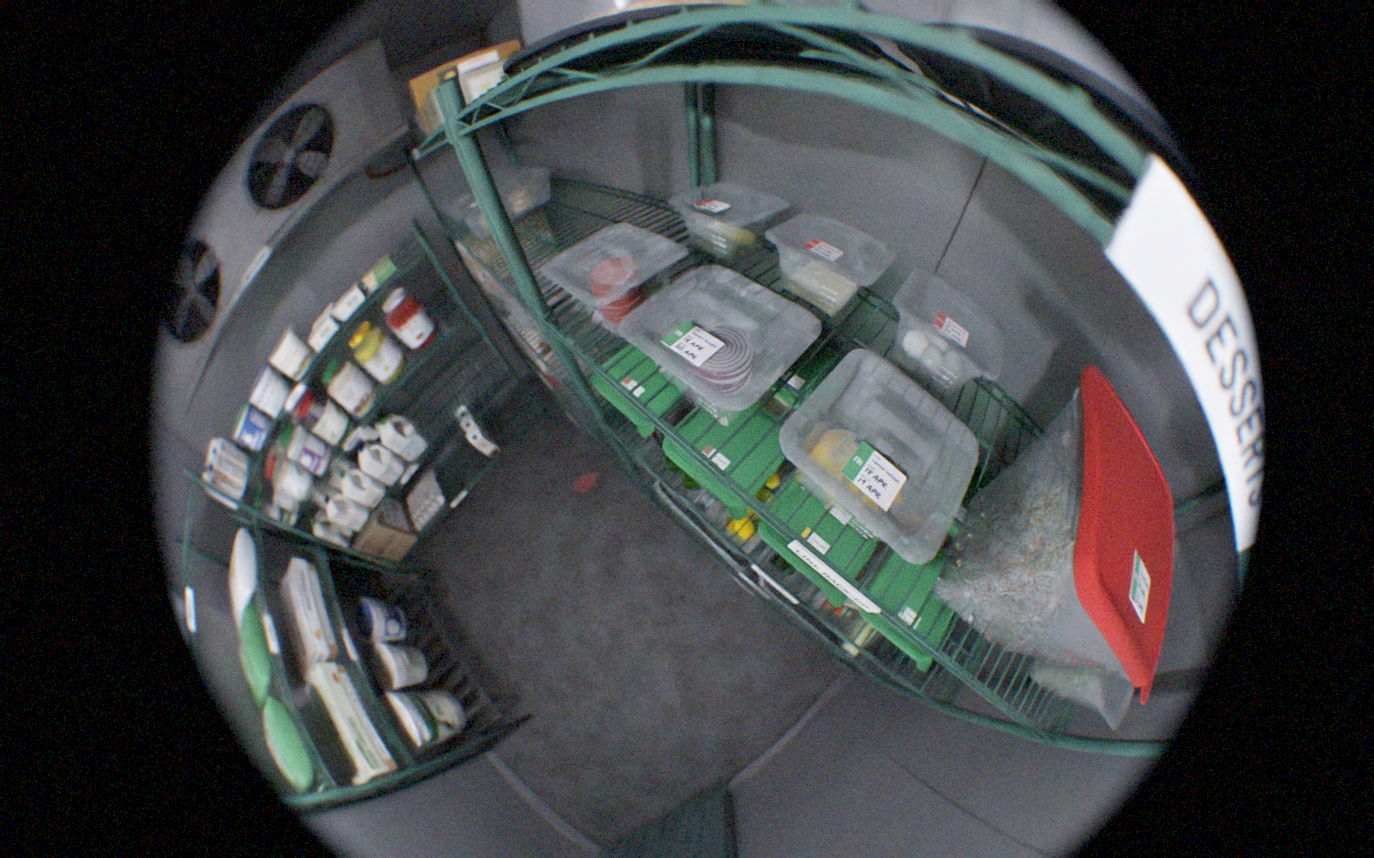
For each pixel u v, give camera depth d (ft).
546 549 5.098
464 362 5.001
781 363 2.148
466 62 0.731
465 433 5.897
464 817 1.335
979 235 0.983
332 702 0.901
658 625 4.552
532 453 5.942
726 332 1.225
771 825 1.764
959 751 1.165
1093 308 0.658
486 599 4.623
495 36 1.107
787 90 1.024
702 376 1.191
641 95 1.505
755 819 2.010
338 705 0.938
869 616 1.405
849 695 3.352
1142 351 0.469
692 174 1.811
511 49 0.870
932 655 0.887
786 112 1.152
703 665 4.246
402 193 2.217
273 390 1.296
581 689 4.006
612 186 2.608
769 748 3.491
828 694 3.763
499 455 5.281
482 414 6.042
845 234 1.579
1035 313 0.976
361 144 0.741
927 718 1.832
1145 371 0.485
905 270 1.463
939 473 1.743
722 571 4.934
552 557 5.037
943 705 1.500
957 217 1.010
